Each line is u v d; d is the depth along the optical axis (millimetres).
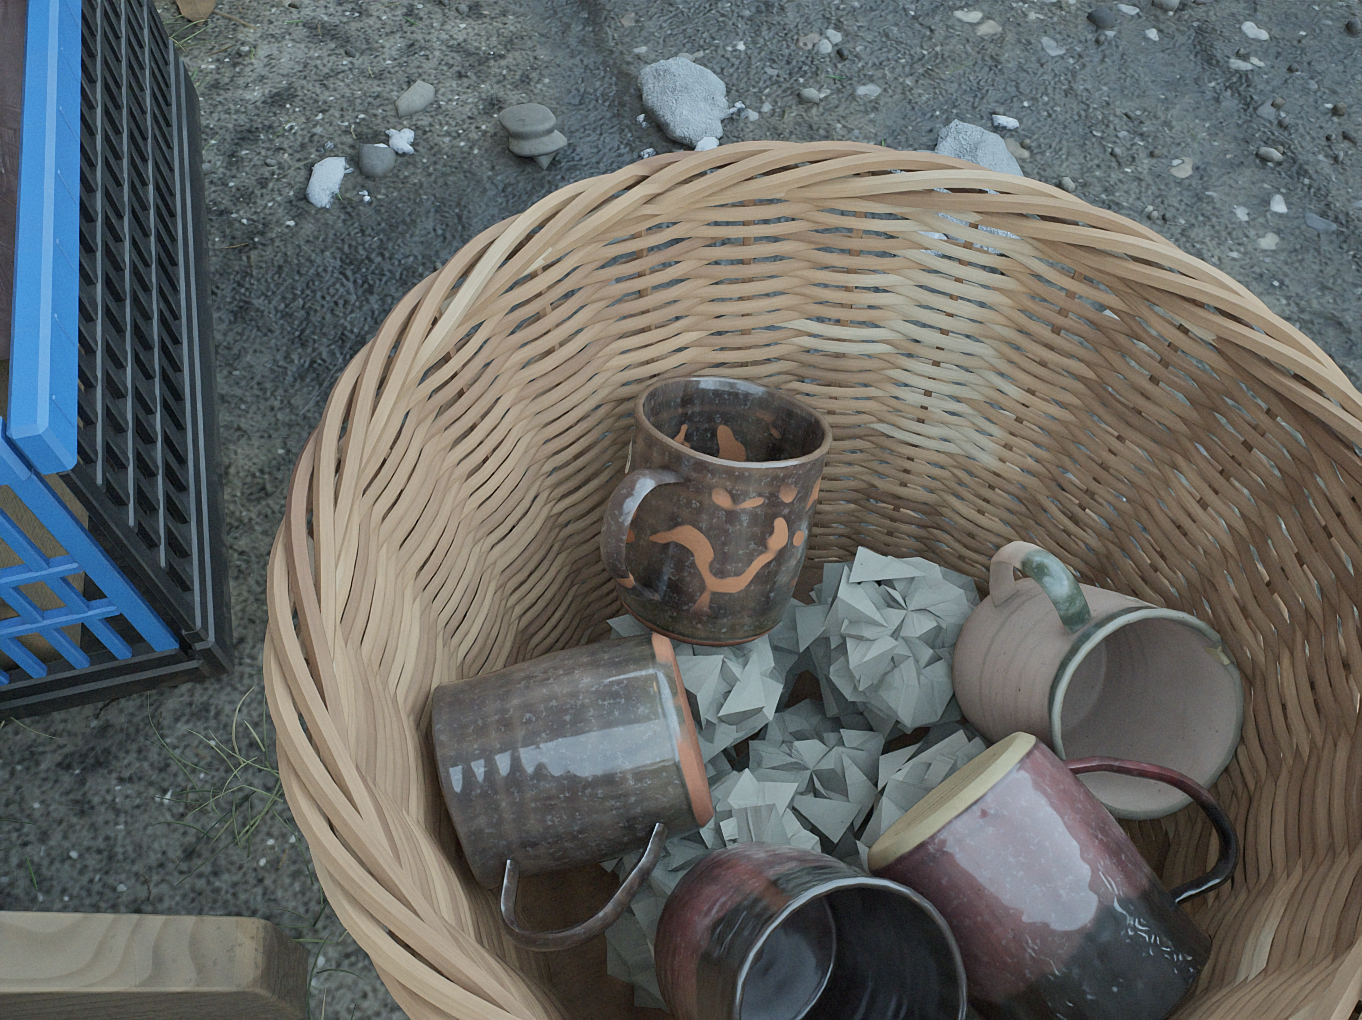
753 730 576
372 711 425
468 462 500
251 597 708
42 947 498
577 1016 562
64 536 547
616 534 481
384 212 863
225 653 670
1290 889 420
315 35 960
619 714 458
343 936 610
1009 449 580
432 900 412
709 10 973
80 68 634
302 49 952
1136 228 470
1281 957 397
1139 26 960
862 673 550
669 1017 578
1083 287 490
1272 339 442
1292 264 833
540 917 604
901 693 559
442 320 442
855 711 592
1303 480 449
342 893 347
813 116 910
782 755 579
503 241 451
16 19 701
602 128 905
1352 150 889
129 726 668
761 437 564
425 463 469
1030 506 596
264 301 822
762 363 578
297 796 358
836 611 561
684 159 474
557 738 457
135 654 648
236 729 667
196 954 525
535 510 561
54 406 498
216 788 650
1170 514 532
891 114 911
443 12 974
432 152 893
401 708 475
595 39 956
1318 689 442
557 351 509
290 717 368
